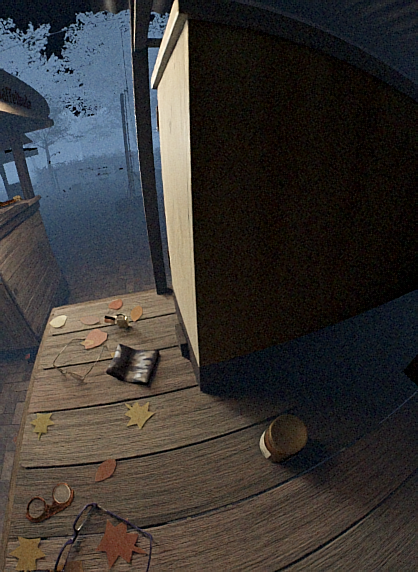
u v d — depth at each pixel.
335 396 0.485
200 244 0.292
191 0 0.118
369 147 0.273
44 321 1.689
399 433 0.372
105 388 0.516
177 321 0.729
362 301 0.532
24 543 0.200
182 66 0.181
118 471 0.351
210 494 0.324
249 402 0.494
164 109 0.330
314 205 0.309
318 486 0.318
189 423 0.452
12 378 1.476
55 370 0.545
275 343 0.492
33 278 1.631
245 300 0.378
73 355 0.596
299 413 0.460
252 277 0.353
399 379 0.494
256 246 0.321
